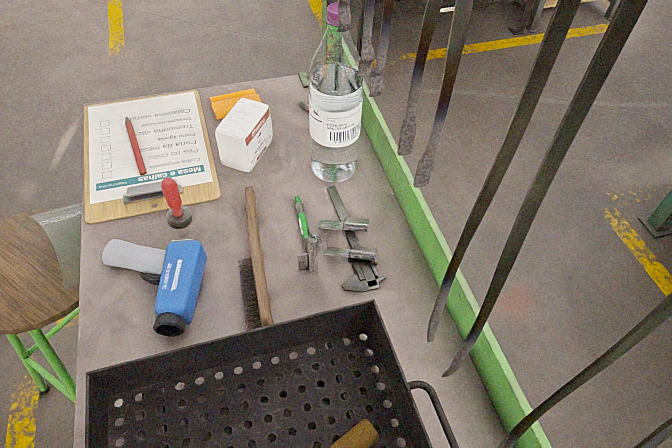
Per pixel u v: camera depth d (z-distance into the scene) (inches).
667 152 92.20
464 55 109.22
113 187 37.04
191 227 35.19
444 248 30.76
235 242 34.51
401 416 27.02
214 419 26.68
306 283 32.68
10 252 45.88
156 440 25.99
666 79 105.49
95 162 38.52
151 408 26.95
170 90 99.29
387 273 33.31
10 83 98.97
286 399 27.40
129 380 26.72
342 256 32.64
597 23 118.02
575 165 89.63
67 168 85.86
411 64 106.78
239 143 36.34
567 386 14.04
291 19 116.04
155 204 36.36
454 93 101.20
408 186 34.26
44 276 44.45
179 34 111.02
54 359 47.34
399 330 30.83
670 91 103.08
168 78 101.56
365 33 24.97
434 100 99.70
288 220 35.80
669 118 97.97
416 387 25.88
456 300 30.14
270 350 28.81
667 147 93.00
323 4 40.94
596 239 79.72
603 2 123.75
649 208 83.94
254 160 38.59
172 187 32.59
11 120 92.63
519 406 25.20
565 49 111.40
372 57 25.73
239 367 29.14
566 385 14.07
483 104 99.32
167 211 36.00
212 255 33.81
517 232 15.16
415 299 32.18
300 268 33.09
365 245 34.65
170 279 30.33
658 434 11.19
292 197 37.13
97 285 32.20
